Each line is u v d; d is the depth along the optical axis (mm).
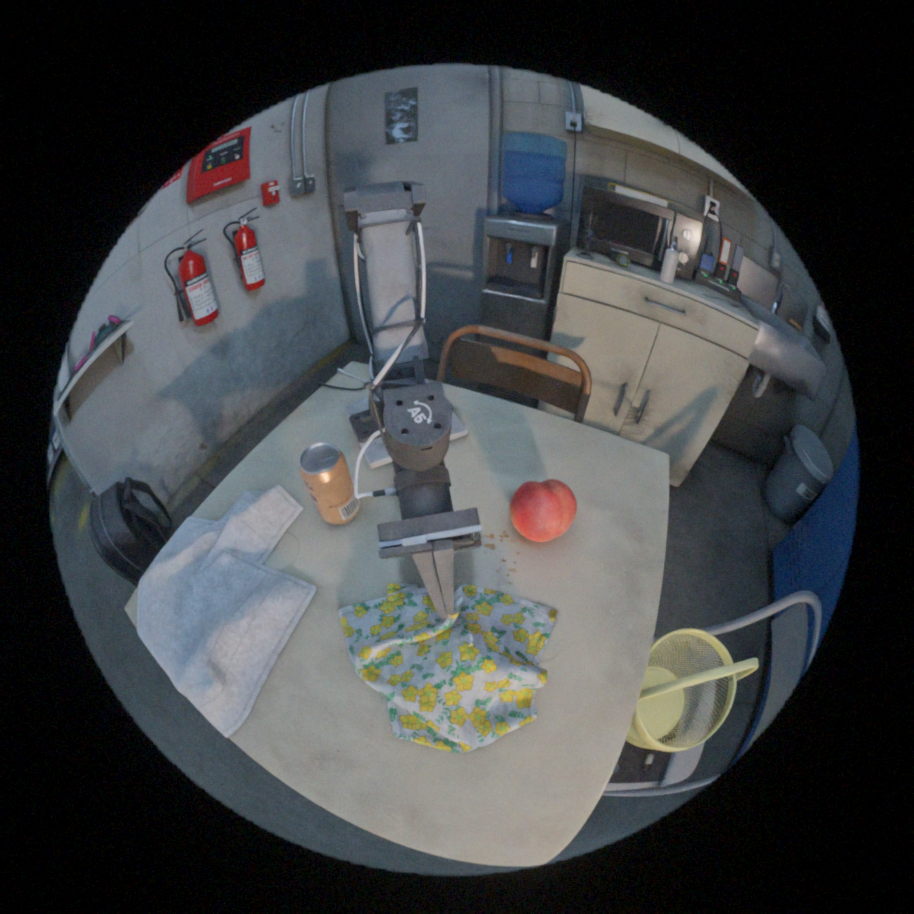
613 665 363
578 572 453
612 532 494
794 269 764
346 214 288
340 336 2322
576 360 761
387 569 459
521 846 204
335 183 1477
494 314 1474
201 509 516
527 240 1167
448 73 747
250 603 386
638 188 1036
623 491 546
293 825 548
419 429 294
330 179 1546
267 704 324
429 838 220
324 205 1634
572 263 999
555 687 351
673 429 1236
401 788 270
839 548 565
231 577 425
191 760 617
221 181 892
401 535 330
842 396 887
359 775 277
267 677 348
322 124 1189
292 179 1291
